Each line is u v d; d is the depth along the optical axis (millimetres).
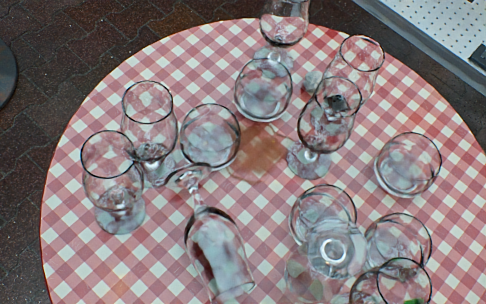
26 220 1831
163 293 741
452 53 1380
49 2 2262
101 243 763
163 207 798
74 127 840
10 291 1723
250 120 883
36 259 1778
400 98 939
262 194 826
